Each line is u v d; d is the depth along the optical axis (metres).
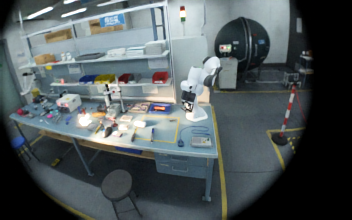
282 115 2.279
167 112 1.564
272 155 1.620
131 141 1.239
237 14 4.377
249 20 3.330
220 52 3.720
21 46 3.500
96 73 1.959
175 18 4.967
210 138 1.173
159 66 1.662
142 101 2.033
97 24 1.946
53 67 2.168
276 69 4.265
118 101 2.035
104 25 1.646
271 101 2.738
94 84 1.800
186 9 4.764
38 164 1.919
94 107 1.947
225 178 1.503
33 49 2.313
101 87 2.022
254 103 2.788
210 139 1.163
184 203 1.324
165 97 1.768
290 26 3.929
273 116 2.313
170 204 1.335
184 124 1.392
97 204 1.380
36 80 2.320
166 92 1.761
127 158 1.987
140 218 1.224
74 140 1.543
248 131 2.121
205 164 1.148
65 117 1.773
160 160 1.274
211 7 4.527
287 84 3.255
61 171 1.818
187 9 4.755
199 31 4.903
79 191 1.532
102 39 1.854
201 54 1.587
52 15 4.460
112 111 1.665
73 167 1.887
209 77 1.041
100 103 1.895
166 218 1.202
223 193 1.344
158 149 1.148
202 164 1.157
